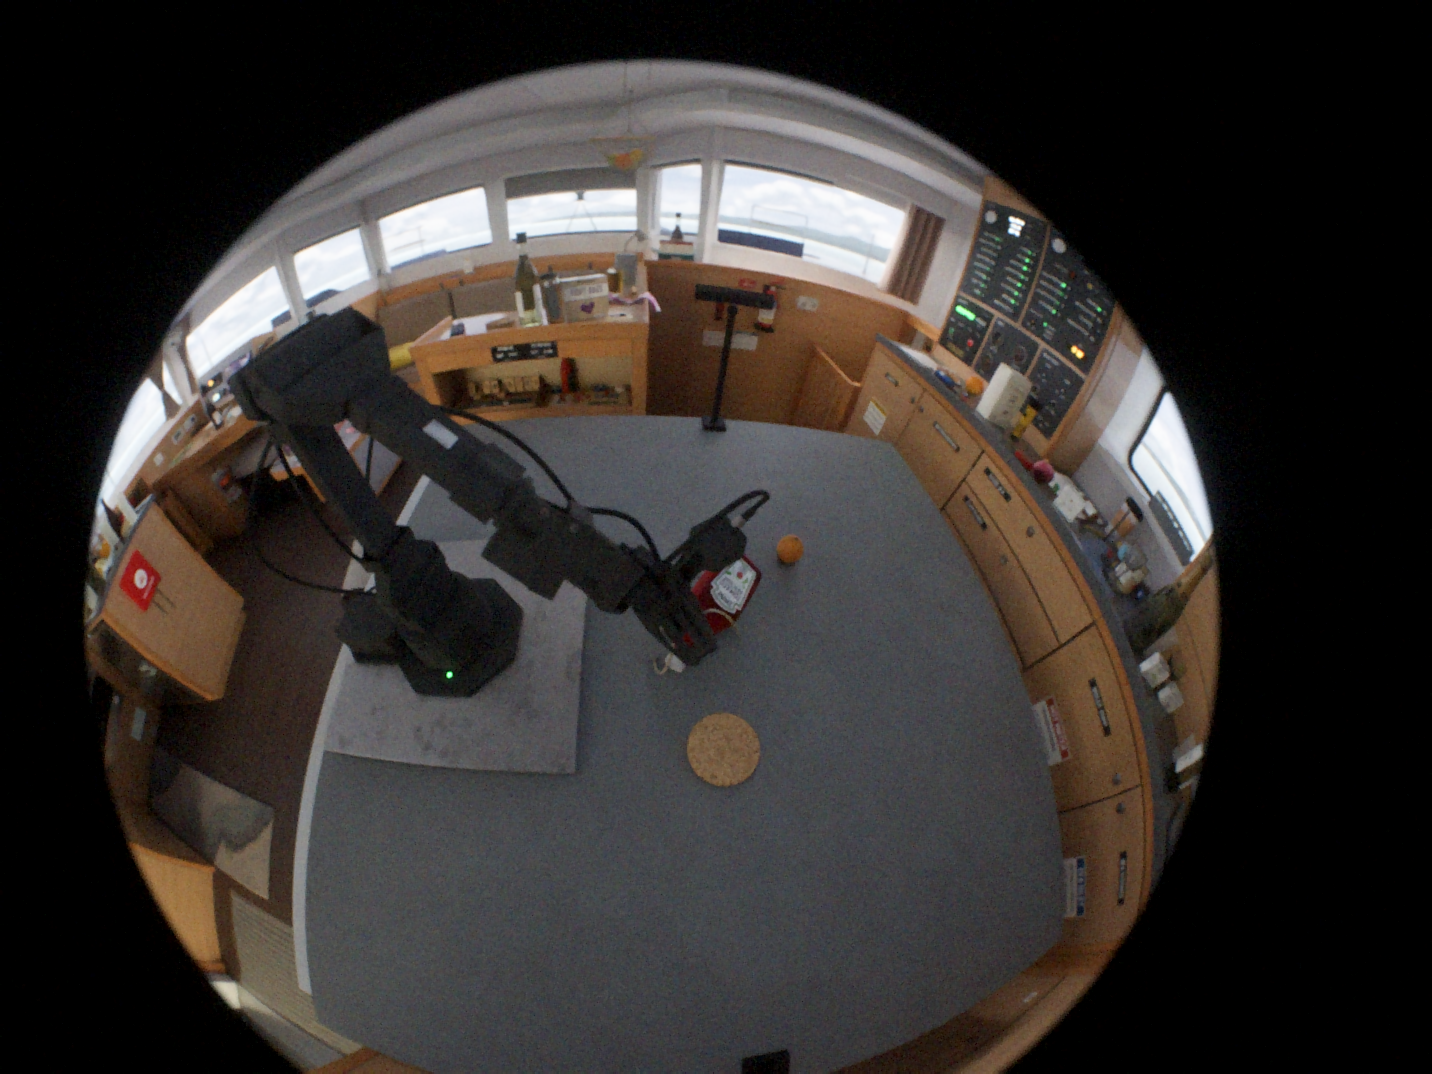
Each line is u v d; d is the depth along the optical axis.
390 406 0.187
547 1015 0.288
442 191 1.188
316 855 0.348
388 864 0.363
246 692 1.158
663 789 0.443
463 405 1.133
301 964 0.251
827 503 0.742
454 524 0.666
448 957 0.313
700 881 0.386
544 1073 0.239
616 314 0.887
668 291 1.518
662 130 0.878
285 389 0.141
